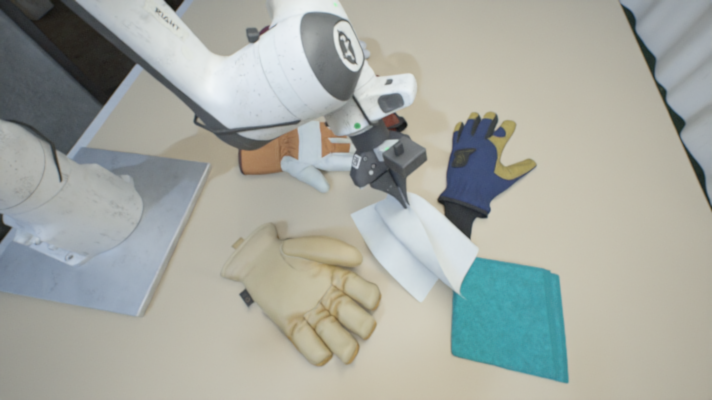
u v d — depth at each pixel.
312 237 0.493
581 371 0.442
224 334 0.481
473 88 0.727
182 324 0.490
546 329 0.462
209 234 0.565
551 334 0.458
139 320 0.495
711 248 0.524
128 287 0.505
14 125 0.396
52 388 0.453
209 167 0.625
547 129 0.660
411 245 0.469
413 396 0.434
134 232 0.554
